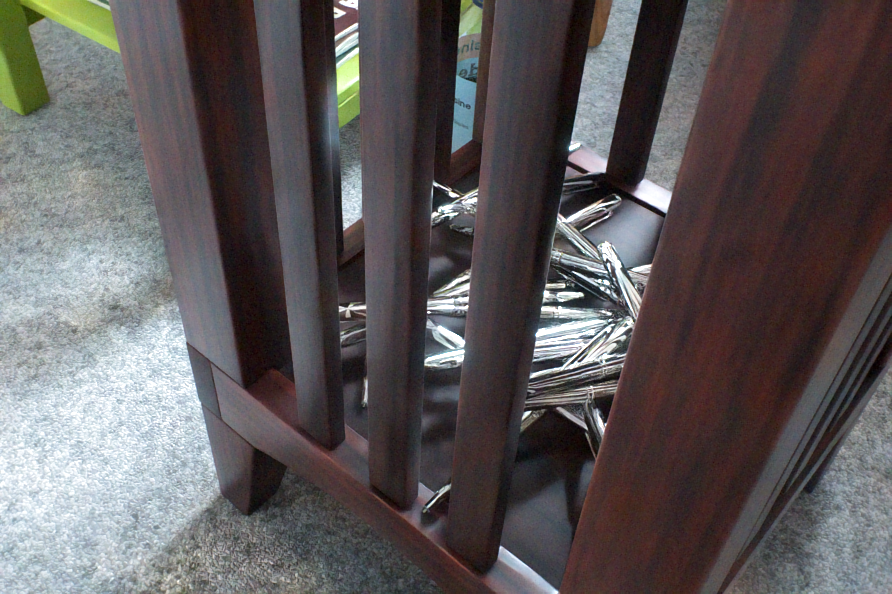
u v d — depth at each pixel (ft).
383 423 1.287
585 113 2.850
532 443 1.497
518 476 1.456
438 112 1.760
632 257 1.785
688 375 0.818
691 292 0.763
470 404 1.107
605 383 1.454
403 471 1.327
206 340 1.530
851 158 0.607
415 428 1.271
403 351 1.145
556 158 0.812
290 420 1.499
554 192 0.845
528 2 0.727
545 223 0.865
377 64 0.887
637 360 0.852
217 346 1.512
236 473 1.797
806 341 0.712
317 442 1.473
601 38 3.087
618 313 1.595
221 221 1.280
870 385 1.586
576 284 1.677
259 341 1.496
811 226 0.655
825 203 0.638
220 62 1.132
